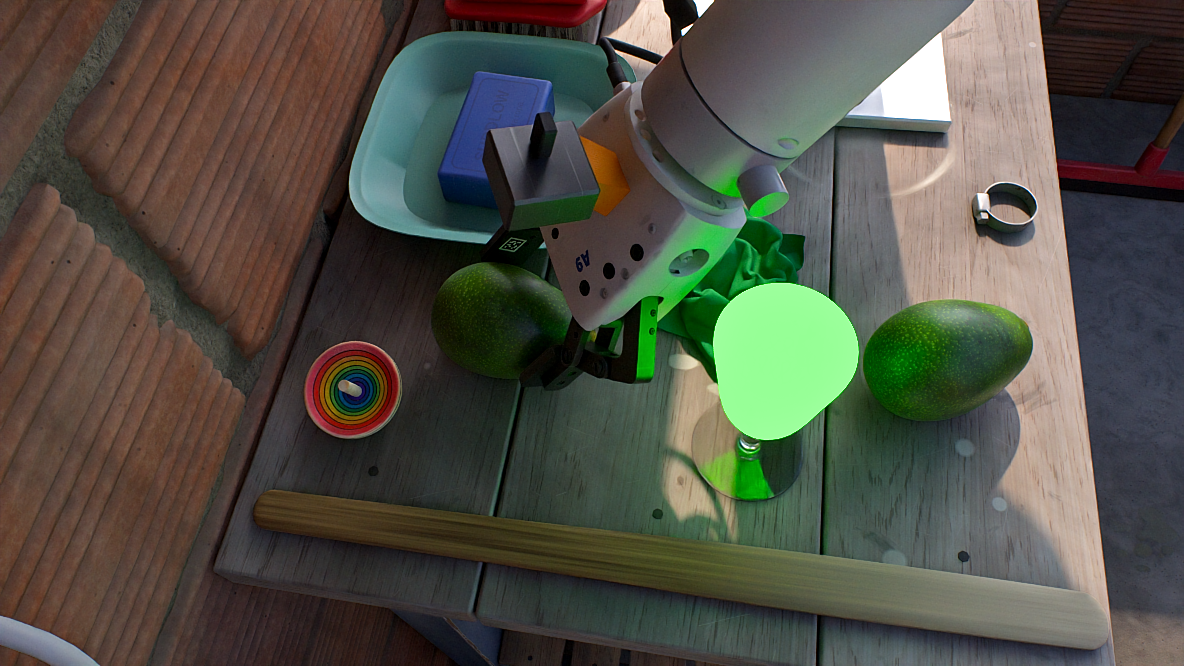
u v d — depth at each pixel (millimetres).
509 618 472
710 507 498
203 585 497
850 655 458
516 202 367
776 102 343
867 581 467
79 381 370
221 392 491
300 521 493
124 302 393
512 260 533
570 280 447
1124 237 1522
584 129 438
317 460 519
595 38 681
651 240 400
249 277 503
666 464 511
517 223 381
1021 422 517
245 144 478
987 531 486
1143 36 1544
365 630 802
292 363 551
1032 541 483
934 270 569
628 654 1218
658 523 494
